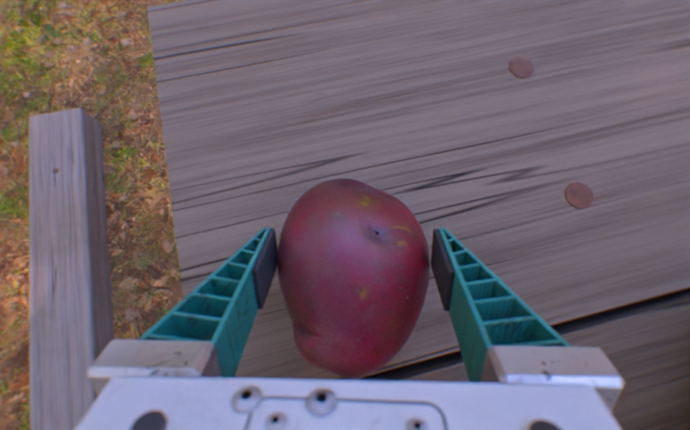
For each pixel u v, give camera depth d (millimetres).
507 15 263
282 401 73
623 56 256
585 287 210
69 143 973
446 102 242
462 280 124
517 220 220
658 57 256
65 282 873
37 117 992
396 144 232
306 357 151
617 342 202
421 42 255
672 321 206
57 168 953
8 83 1118
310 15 259
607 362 88
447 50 253
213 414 71
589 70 252
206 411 71
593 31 261
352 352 144
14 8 1195
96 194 986
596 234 219
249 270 132
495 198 224
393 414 70
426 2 264
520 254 215
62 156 962
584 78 250
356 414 70
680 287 212
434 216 220
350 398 73
